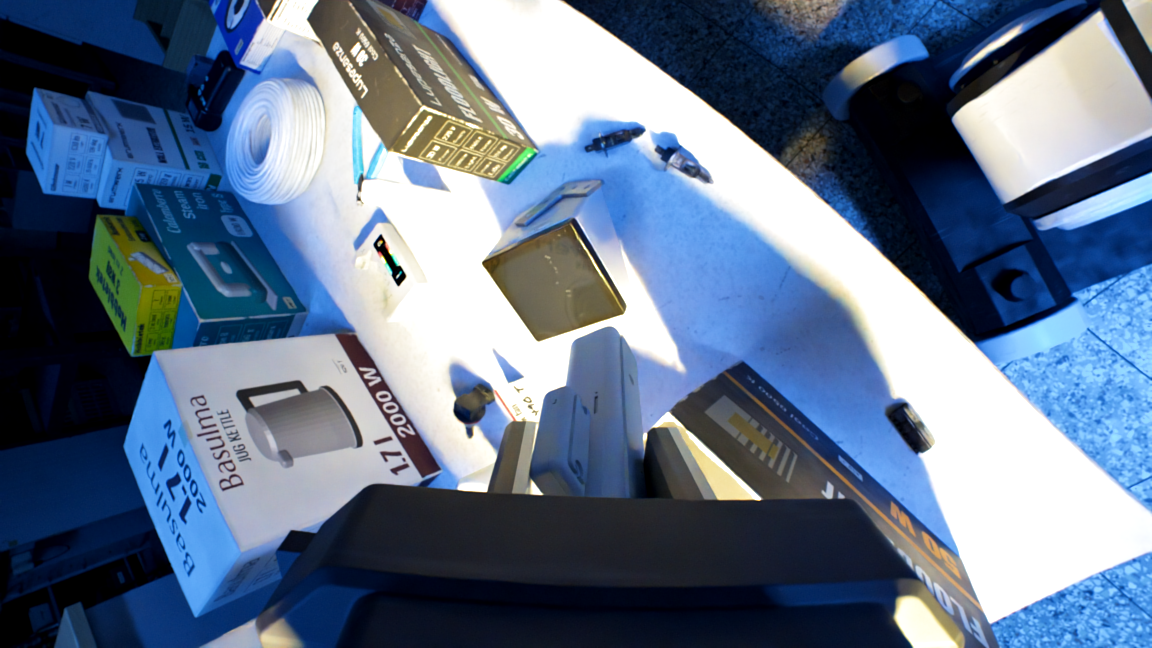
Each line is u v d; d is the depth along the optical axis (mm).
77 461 2692
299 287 659
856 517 84
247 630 307
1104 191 374
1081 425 810
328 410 499
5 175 2735
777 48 1019
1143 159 345
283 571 88
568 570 72
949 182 741
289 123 564
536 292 412
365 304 593
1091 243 668
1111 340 780
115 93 2877
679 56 1126
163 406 402
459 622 64
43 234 3630
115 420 2182
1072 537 287
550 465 121
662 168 408
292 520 397
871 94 769
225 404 422
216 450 389
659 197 411
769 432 288
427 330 547
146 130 682
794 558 75
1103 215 381
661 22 1137
